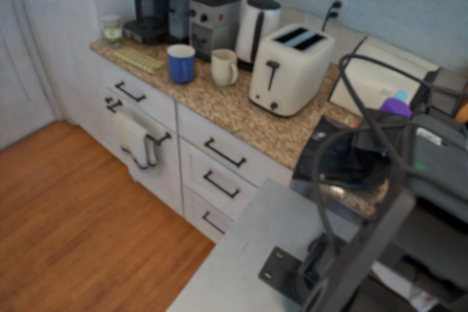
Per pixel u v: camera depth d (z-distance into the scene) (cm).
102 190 156.2
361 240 14.0
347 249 16.5
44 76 164.2
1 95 147.8
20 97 159.4
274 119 76.4
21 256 121.7
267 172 75.8
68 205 145.9
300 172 62.0
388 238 12.4
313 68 68.9
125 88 99.5
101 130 154.9
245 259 50.1
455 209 13.7
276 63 65.6
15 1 125.0
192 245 140.8
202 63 93.4
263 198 60.3
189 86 82.4
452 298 12.4
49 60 146.5
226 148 81.4
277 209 58.8
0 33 129.0
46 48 140.2
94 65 113.8
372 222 14.1
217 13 82.0
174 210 153.8
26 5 126.8
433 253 12.7
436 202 13.9
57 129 185.3
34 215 138.1
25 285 112.8
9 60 142.1
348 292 12.9
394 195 13.2
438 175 17.6
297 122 76.9
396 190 13.4
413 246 12.8
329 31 101.9
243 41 88.6
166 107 89.2
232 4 85.4
